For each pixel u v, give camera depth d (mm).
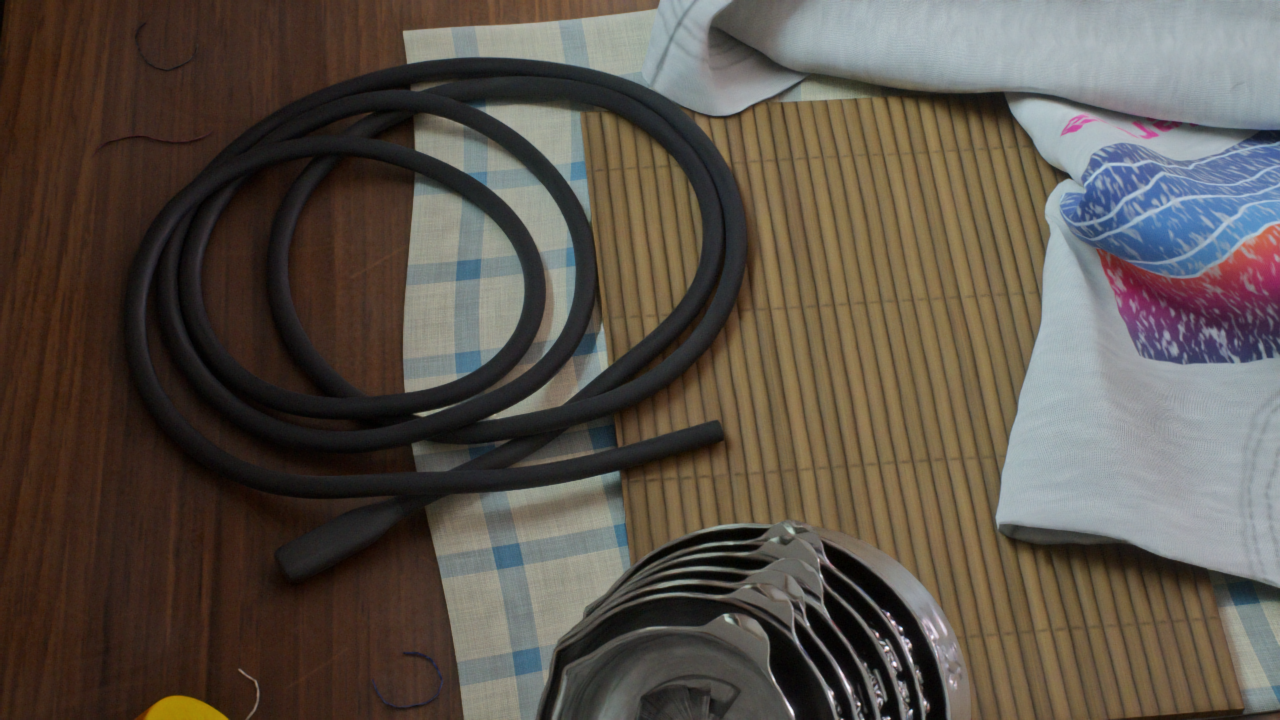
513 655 571
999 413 614
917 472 603
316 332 623
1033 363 611
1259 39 679
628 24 690
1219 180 638
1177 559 583
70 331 618
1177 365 623
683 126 657
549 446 606
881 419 611
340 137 646
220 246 637
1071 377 601
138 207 643
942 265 641
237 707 560
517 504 595
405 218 646
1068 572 588
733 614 444
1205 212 614
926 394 617
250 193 648
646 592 465
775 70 682
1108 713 566
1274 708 574
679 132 658
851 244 644
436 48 681
